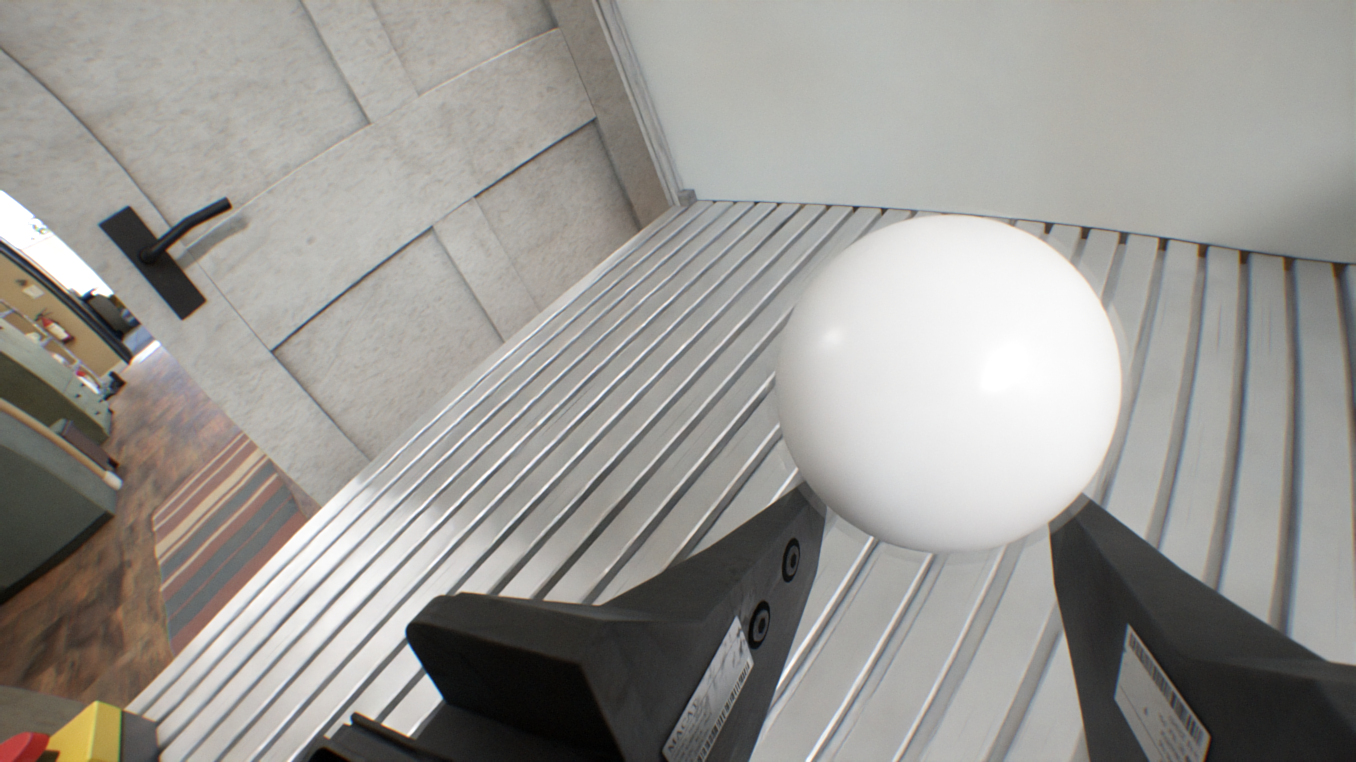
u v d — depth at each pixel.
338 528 0.492
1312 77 0.291
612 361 0.543
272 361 0.713
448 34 0.797
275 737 0.342
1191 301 0.369
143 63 0.512
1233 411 0.308
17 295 4.536
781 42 0.529
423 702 0.332
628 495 0.417
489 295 0.970
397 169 0.789
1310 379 0.288
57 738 0.325
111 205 0.515
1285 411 0.281
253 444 2.425
